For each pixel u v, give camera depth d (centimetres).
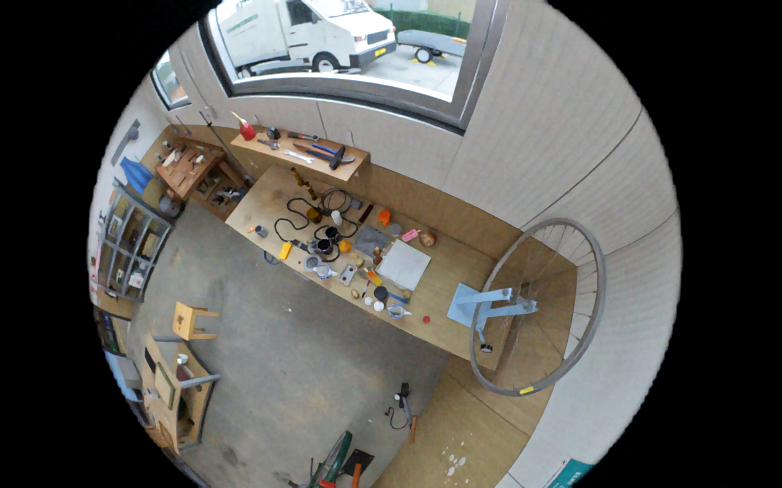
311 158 72.1
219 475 78.3
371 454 126.0
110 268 82.9
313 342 164.7
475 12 18.3
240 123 70.5
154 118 103.2
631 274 31.9
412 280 95.2
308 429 133.6
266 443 122.0
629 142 16.1
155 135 123.8
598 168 29.9
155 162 148.8
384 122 58.1
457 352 83.2
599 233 44.3
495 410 70.2
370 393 149.3
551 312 71.3
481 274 96.8
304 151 74.7
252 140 80.2
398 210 107.2
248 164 150.1
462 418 89.3
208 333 160.7
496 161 50.8
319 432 133.2
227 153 148.0
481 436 65.2
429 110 51.1
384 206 110.7
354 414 141.7
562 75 18.9
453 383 126.5
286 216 108.7
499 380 82.2
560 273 75.5
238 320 168.6
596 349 37.3
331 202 111.9
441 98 45.8
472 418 81.5
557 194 46.3
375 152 73.9
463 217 83.9
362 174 92.1
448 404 114.0
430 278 96.1
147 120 90.5
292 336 165.9
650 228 23.1
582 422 24.6
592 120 21.9
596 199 37.0
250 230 104.7
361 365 158.4
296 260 99.0
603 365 30.7
